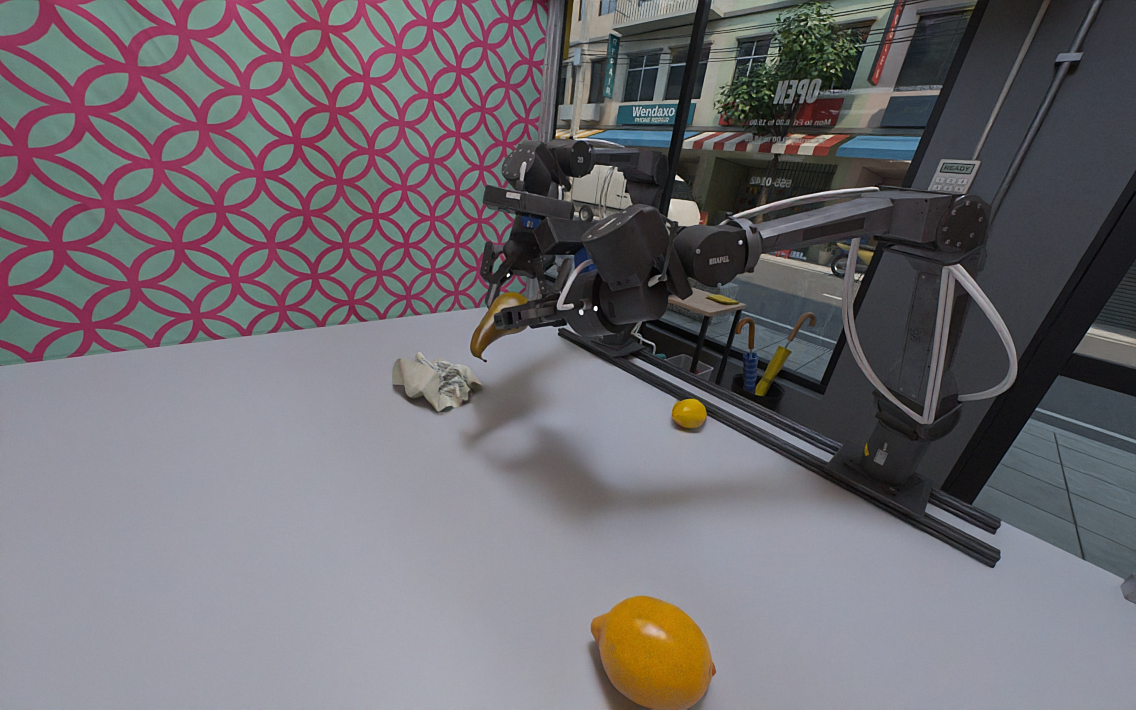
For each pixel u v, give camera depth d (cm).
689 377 89.2
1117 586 51.3
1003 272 135.6
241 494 46.1
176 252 70.7
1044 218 127.1
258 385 66.6
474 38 91.1
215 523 42.3
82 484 44.5
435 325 101.3
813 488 61.4
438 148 94.4
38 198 58.8
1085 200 120.7
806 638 39.5
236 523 42.6
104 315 67.6
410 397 69.5
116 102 60.5
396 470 52.9
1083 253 122.7
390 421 62.5
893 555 51.0
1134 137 112.6
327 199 83.1
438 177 96.9
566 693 32.5
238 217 74.7
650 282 39.2
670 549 47.2
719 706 33.1
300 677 31.1
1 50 52.6
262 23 67.8
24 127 55.9
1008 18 125.2
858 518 56.5
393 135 87.1
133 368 66.2
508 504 50.2
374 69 80.6
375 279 95.5
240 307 79.8
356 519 45.1
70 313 64.9
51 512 40.9
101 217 63.5
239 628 33.6
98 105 59.4
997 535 57.2
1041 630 43.9
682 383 89.6
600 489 54.9
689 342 234.0
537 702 31.7
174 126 65.2
